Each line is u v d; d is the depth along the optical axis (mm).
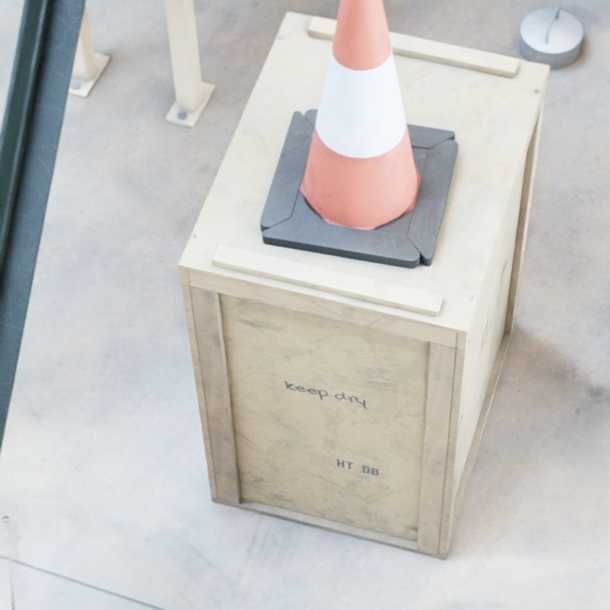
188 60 4004
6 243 2778
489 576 3485
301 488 3454
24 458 3629
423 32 4306
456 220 2956
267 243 2921
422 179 2976
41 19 2674
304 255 2913
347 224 2919
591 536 3536
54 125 2713
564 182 4046
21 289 2789
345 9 2607
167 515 3557
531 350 3786
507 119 3082
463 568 3494
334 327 2955
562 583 3477
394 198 2899
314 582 3475
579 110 4168
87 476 3606
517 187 3282
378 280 2885
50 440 3653
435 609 3444
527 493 3590
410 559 3505
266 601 3452
